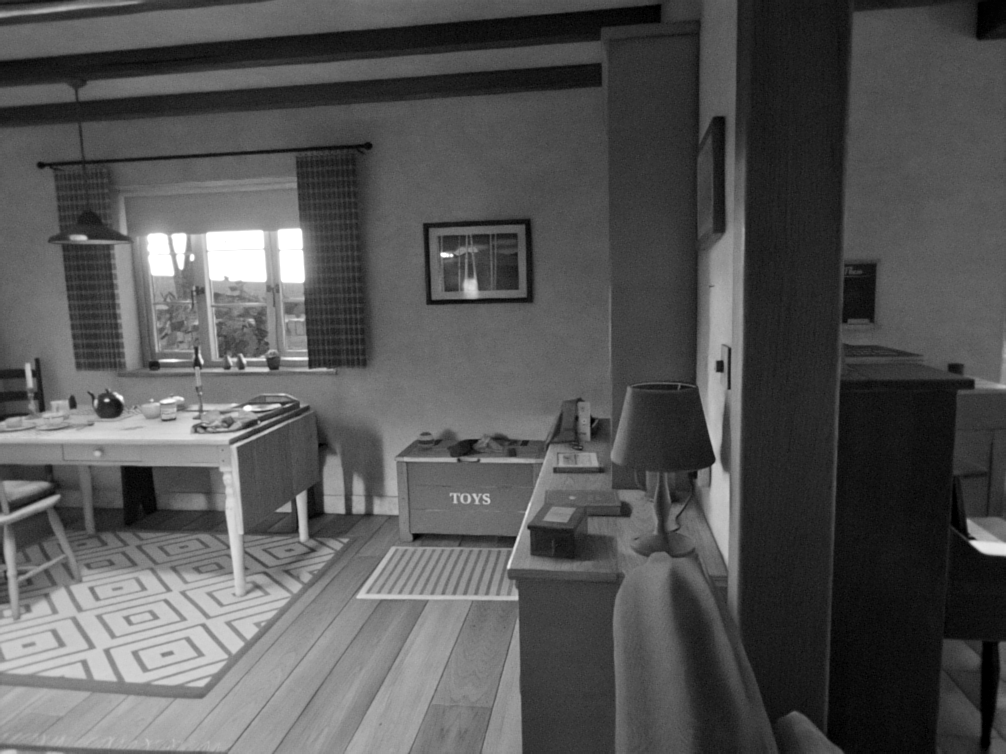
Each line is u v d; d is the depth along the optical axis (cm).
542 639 152.6
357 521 421.7
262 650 274.7
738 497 122.2
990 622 151.7
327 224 405.1
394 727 224.6
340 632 287.2
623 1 268.3
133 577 346.9
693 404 147.7
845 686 158.3
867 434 150.1
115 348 432.7
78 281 430.6
